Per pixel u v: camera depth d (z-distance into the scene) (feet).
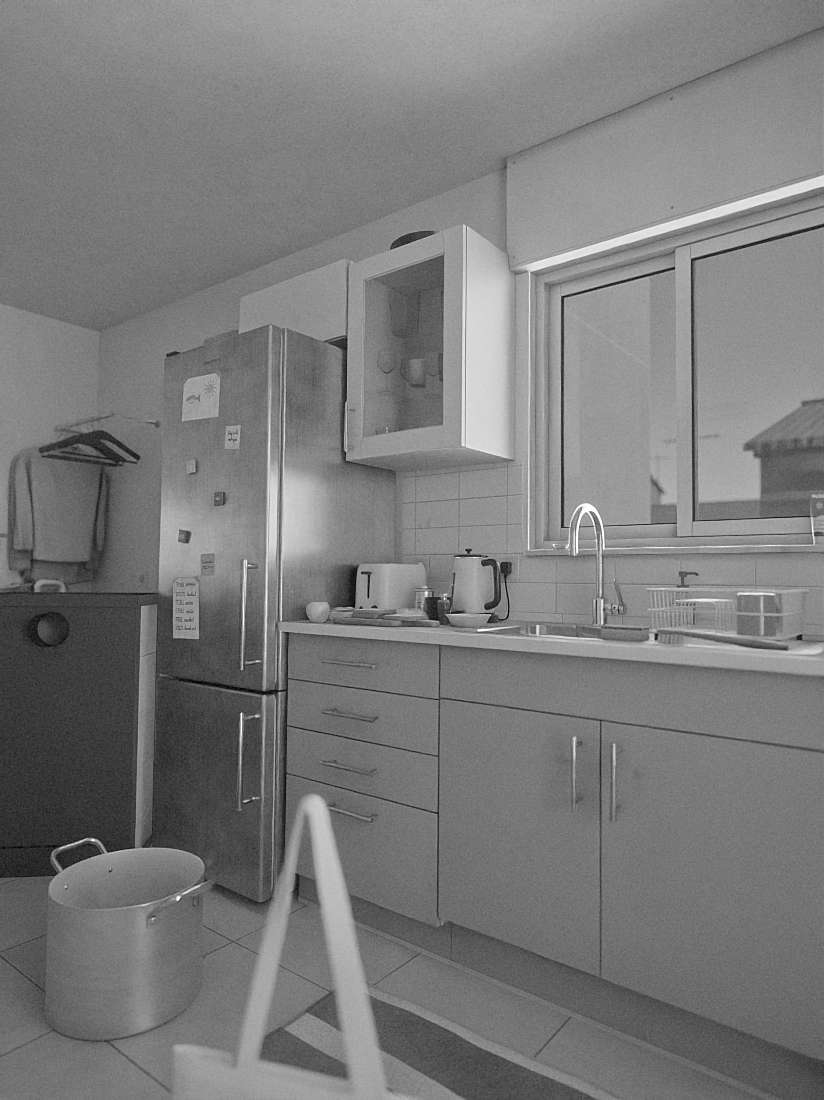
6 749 7.991
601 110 7.165
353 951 2.833
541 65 6.545
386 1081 4.748
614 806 5.001
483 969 6.013
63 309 12.697
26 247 10.299
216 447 7.775
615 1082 4.787
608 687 5.205
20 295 12.078
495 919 5.718
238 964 6.195
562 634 6.932
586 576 7.352
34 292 11.943
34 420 12.868
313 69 6.626
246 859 7.199
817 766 4.358
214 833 7.537
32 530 12.338
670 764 4.907
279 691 7.324
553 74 6.660
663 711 4.951
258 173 8.347
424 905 6.159
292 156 8.002
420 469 8.667
